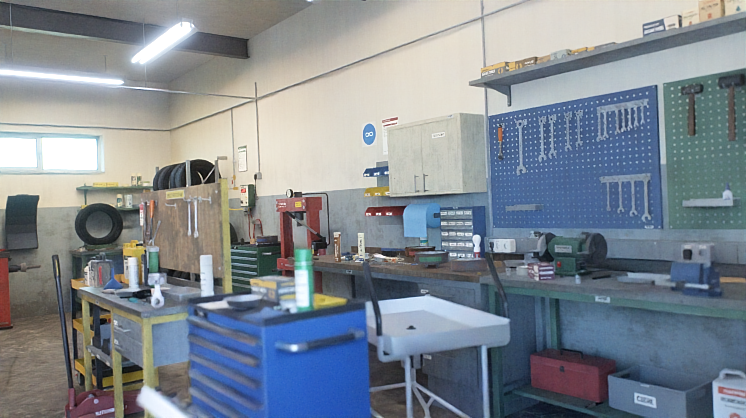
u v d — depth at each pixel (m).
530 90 3.946
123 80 7.629
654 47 3.164
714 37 3.010
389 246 5.164
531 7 3.918
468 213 4.208
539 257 3.423
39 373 5.132
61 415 4.017
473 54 4.331
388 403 3.979
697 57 3.109
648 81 3.318
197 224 3.463
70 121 8.498
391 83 5.071
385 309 3.479
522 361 3.773
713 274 2.490
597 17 3.549
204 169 7.744
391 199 5.117
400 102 4.987
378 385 4.385
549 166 3.824
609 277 3.159
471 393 3.634
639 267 3.375
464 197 4.447
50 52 7.334
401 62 4.960
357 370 2.209
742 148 2.937
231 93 7.563
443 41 4.567
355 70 5.469
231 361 2.184
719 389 2.707
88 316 4.019
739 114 2.943
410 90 4.883
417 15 4.787
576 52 3.473
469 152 4.169
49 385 4.751
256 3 5.902
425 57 4.730
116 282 3.902
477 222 4.208
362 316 2.230
